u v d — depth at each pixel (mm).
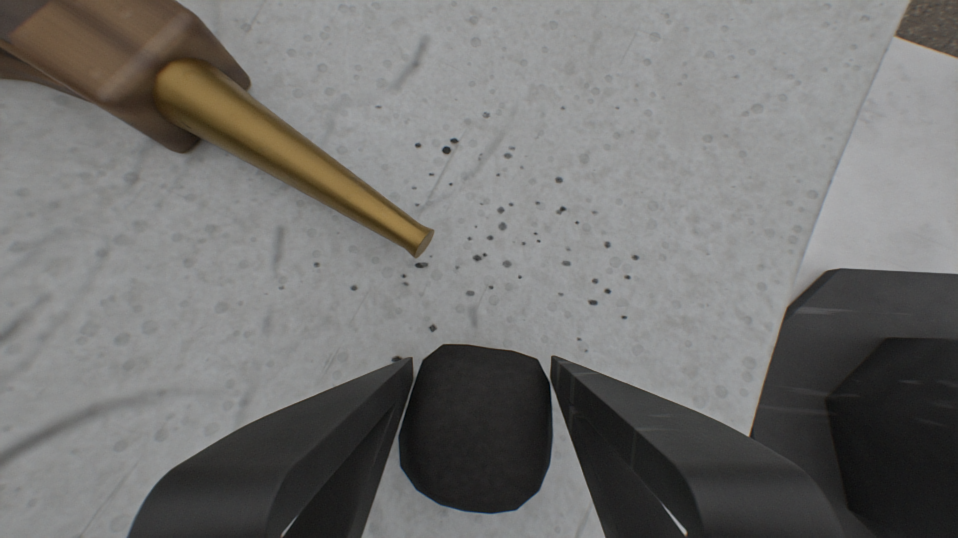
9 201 152
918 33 1074
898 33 1073
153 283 149
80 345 144
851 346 238
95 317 146
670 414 87
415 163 163
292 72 168
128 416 140
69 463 137
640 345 153
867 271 247
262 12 173
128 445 138
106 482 136
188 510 63
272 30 171
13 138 157
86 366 143
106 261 150
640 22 181
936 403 192
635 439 80
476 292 154
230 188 157
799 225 165
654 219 163
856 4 186
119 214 153
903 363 219
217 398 142
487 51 175
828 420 229
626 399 95
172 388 142
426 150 165
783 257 162
